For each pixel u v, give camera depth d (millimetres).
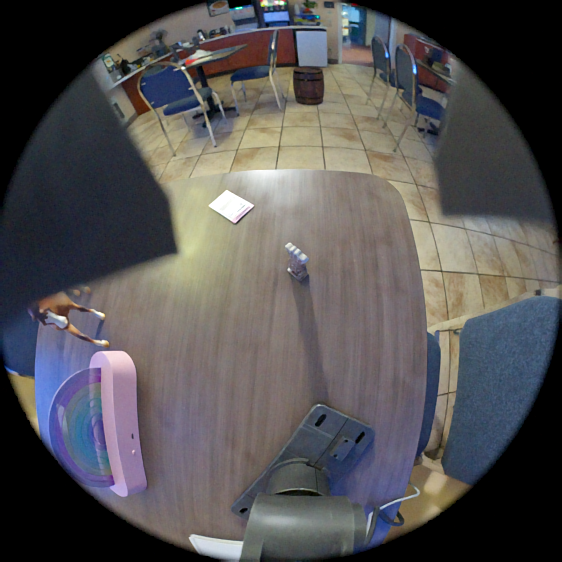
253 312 236
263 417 193
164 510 137
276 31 901
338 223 265
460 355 353
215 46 1979
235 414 196
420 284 224
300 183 298
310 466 158
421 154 1321
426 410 376
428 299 923
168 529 118
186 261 270
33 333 371
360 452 157
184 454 179
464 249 988
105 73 1189
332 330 219
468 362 318
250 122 1656
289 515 63
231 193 304
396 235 251
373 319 218
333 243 256
